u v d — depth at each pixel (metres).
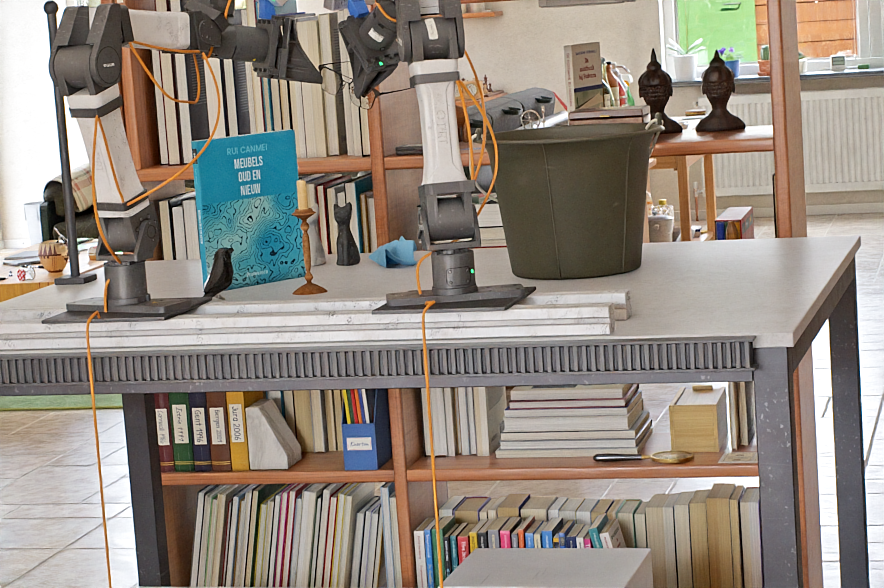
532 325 3.221
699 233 9.930
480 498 5.056
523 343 3.191
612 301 3.313
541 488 6.191
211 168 3.915
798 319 3.214
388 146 4.699
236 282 3.965
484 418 4.821
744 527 4.795
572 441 4.773
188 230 4.919
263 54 3.656
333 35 4.768
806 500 4.593
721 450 4.724
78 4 13.062
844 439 4.112
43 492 6.580
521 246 3.813
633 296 3.547
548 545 4.714
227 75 4.813
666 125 4.761
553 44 12.353
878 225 11.500
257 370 3.297
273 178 4.007
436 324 3.264
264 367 3.293
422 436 4.886
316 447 4.981
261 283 4.002
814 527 4.747
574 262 3.775
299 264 4.057
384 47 3.654
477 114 8.104
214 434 4.848
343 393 4.765
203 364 3.314
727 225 4.564
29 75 13.093
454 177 3.308
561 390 4.793
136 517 4.503
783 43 4.449
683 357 3.127
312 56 4.751
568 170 3.733
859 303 9.024
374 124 4.651
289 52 3.672
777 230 4.670
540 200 3.760
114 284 3.435
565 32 12.328
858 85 12.006
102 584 5.499
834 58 11.935
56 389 3.426
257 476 4.830
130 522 6.129
